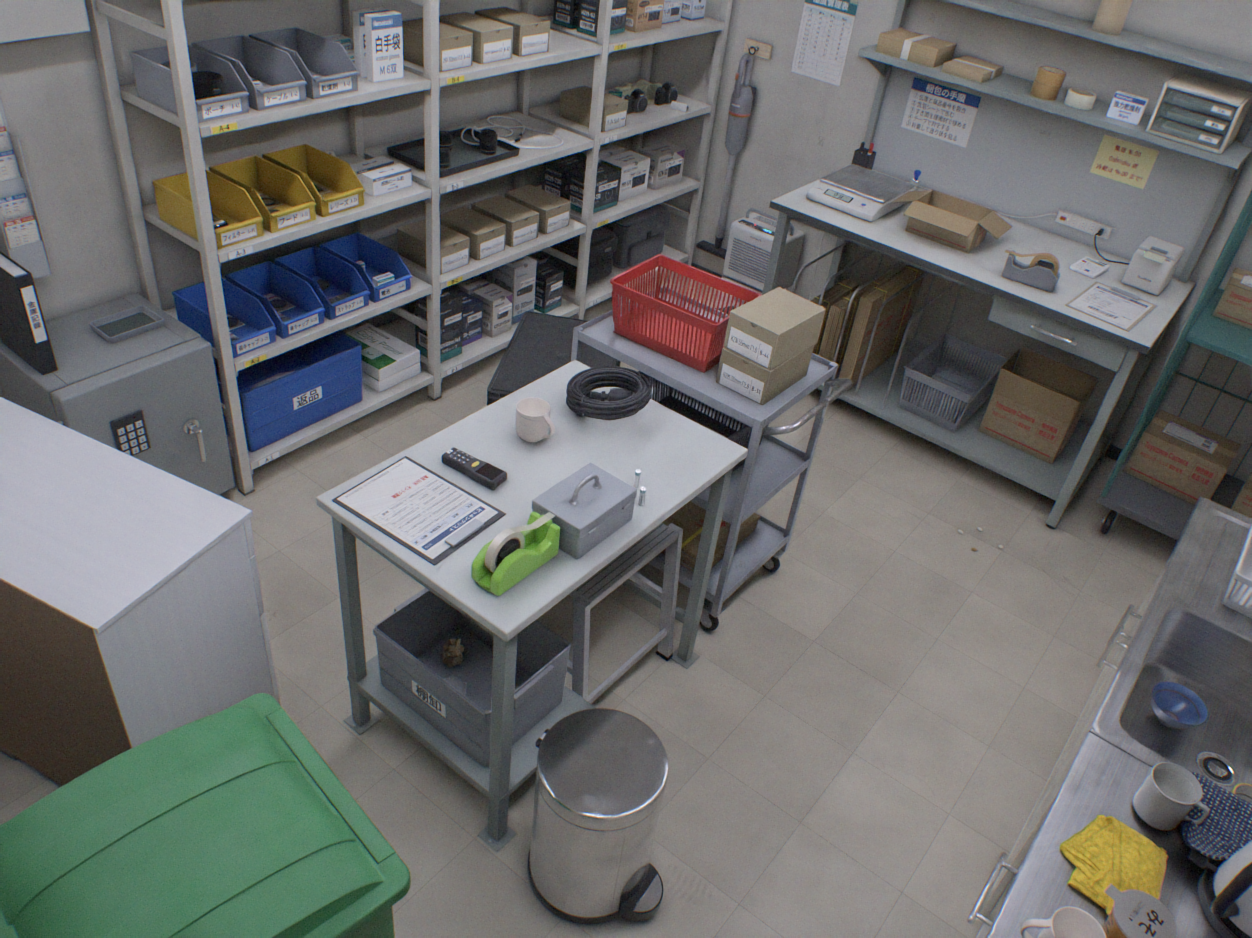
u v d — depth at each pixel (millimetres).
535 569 2066
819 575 3368
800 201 3872
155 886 1411
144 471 2199
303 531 3246
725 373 2706
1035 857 1647
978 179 4024
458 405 3944
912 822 2607
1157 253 3516
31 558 1943
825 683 2973
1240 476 3891
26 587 1881
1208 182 3507
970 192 4068
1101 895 1582
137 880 1416
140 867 1431
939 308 4401
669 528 2703
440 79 3223
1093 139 3687
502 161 3712
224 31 3014
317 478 3475
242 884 1426
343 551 2260
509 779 2304
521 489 2290
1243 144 3364
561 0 3923
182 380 2954
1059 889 1602
